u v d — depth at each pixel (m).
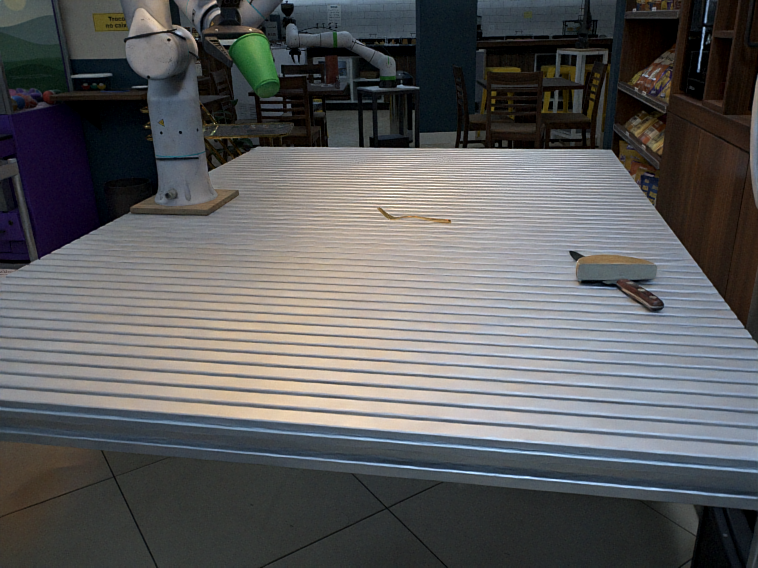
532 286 1.190
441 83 7.182
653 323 1.033
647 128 2.806
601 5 9.801
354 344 0.984
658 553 1.713
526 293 1.160
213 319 1.086
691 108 1.997
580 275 1.172
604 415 0.799
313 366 0.925
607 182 1.907
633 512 1.856
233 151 4.510
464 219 1.582
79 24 3.936
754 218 1.508
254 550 1.754
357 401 0.837
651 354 0.943
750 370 0.891
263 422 0.803
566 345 0.966
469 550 1.737
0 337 1.043
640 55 3.060
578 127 5.730
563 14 9.916
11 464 2.123
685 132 2.050
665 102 2.347
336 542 1.775
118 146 4.179
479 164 2.170
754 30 1.651
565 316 1.059
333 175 2.064
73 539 1.807
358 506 1.904
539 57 10.167
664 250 1.343
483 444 0.762
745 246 1.554
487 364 0.919
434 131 7.360
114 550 1.765
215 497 1.954
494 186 1.883
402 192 1.844
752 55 1.672
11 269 2.292
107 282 1.245
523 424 0.783
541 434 0.762
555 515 1.852
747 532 1.303
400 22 10.279
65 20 3.939
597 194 1.774
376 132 5.672
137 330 1.046
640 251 1.342
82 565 1.719
